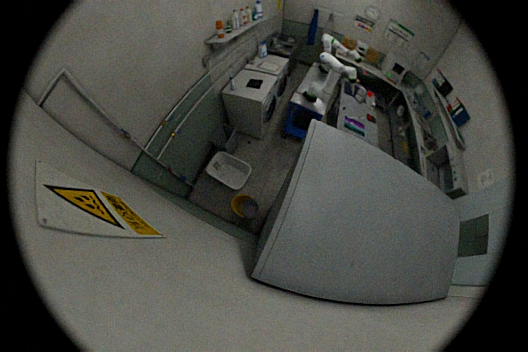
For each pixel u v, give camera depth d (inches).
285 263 10.83
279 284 10.16
